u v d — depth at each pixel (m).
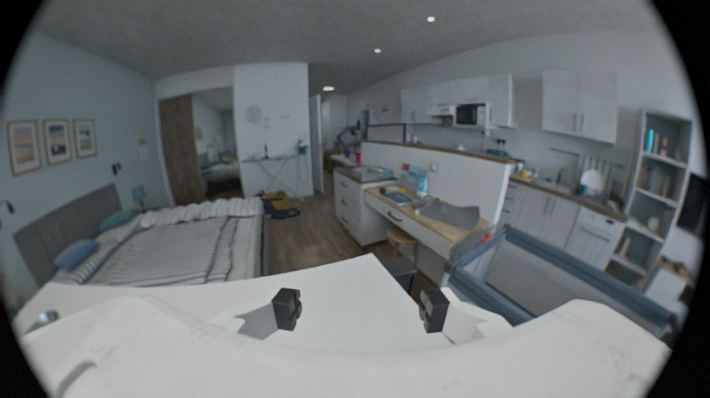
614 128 0.476
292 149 3.343
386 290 0.413
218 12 1.033
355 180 1.757
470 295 0.549
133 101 1.422
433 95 2.497
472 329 0.053
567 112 0.886
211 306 0.328
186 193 2.751
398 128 2.895
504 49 1.442
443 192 1.284
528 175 1.448
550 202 1.087
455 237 0.808
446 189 1.252
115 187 1.180
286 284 0.433
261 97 2.823
